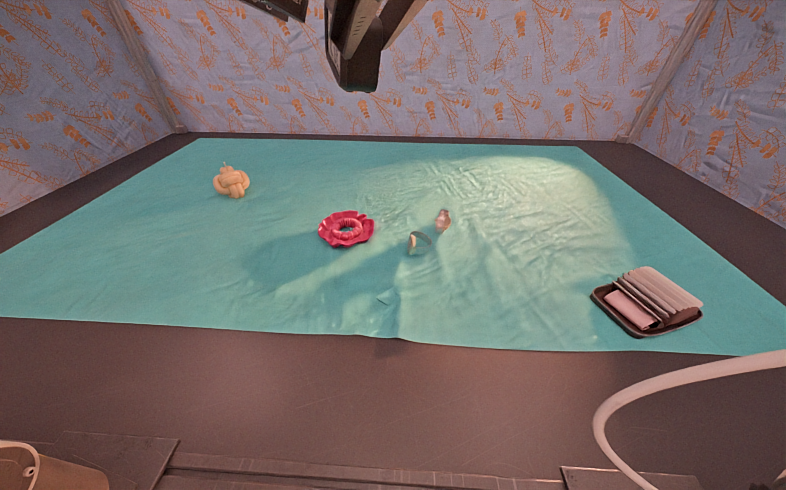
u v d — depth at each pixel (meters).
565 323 0.432
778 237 0.604
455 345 0.403
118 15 0.885
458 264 0.534
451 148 1.008
